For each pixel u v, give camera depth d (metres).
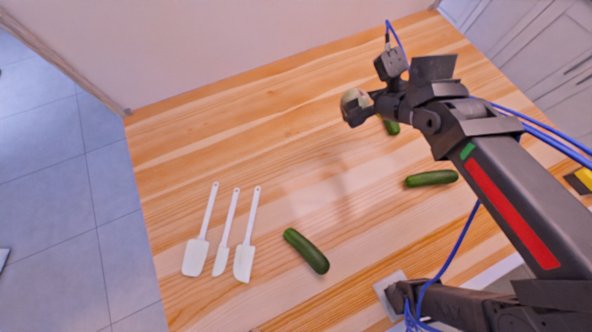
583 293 0.155
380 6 0.808
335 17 0.764
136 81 0.654
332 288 0.552
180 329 0.519
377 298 0.545
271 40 0.733
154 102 0.746
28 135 1.652
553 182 0.210
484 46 1.355
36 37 0.472
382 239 0.595
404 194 0.640
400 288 0.451
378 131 0.715
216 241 0.590
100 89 0.628
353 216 0.616
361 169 0.667
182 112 0.735
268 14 0.650
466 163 0.262
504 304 0.231
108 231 1.409
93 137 1.651
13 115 1.714
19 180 1.526
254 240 0.592
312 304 0.539
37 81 1.834
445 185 0.651
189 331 0.517
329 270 0.567
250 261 0.567
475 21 1.345
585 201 0.637
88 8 0.468
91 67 0.569
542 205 0.196
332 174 0.661
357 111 0.437
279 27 0.703
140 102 0.722
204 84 0.771
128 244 1.382
